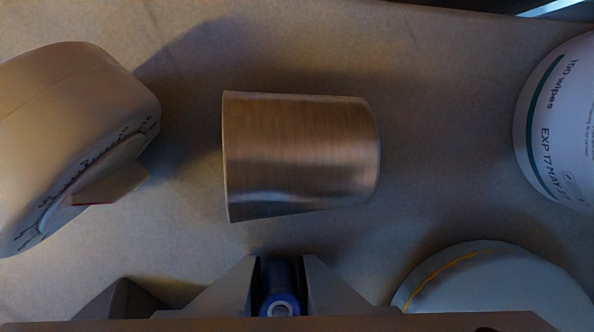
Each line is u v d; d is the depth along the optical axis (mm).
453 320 87
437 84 163
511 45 163
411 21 158
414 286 161
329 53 157
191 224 166
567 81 139
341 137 121
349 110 126
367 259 175
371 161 123
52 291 166
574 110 132
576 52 144
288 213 131
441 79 163
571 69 140
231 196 116
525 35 162
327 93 160
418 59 161
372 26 157
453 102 165
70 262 165
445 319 88
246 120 116
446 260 160
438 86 163
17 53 148
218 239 168
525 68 165
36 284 165
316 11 154
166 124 157
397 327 84
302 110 123
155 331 82
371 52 159
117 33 150
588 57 136
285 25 154
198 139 160
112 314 152
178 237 166
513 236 178
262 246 170
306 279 143
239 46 154
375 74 160
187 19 151
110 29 149
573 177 138
